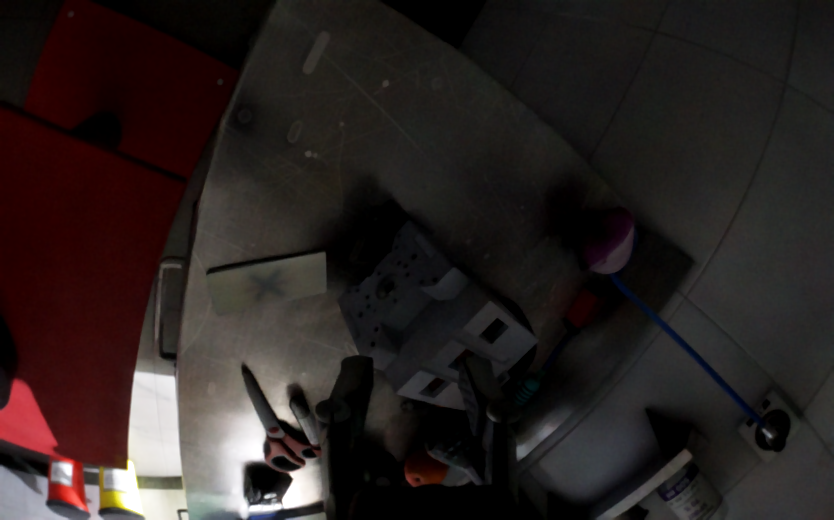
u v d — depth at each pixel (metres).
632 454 0.444
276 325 0.222
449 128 0.200
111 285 0.225
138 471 1.396
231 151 0.145
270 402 0.266
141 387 1.133
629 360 0.490
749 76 0.331
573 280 0.425
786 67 0.263
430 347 0.175
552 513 0.488
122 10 0.459
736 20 0.325
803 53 0.221
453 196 0.235
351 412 0.107
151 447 1.352
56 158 0.144
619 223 0.300
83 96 0.515
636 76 0.516
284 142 0.157
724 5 0.337
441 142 0.204
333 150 0.173
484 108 0.203
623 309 0.502
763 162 0.331
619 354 0.494
